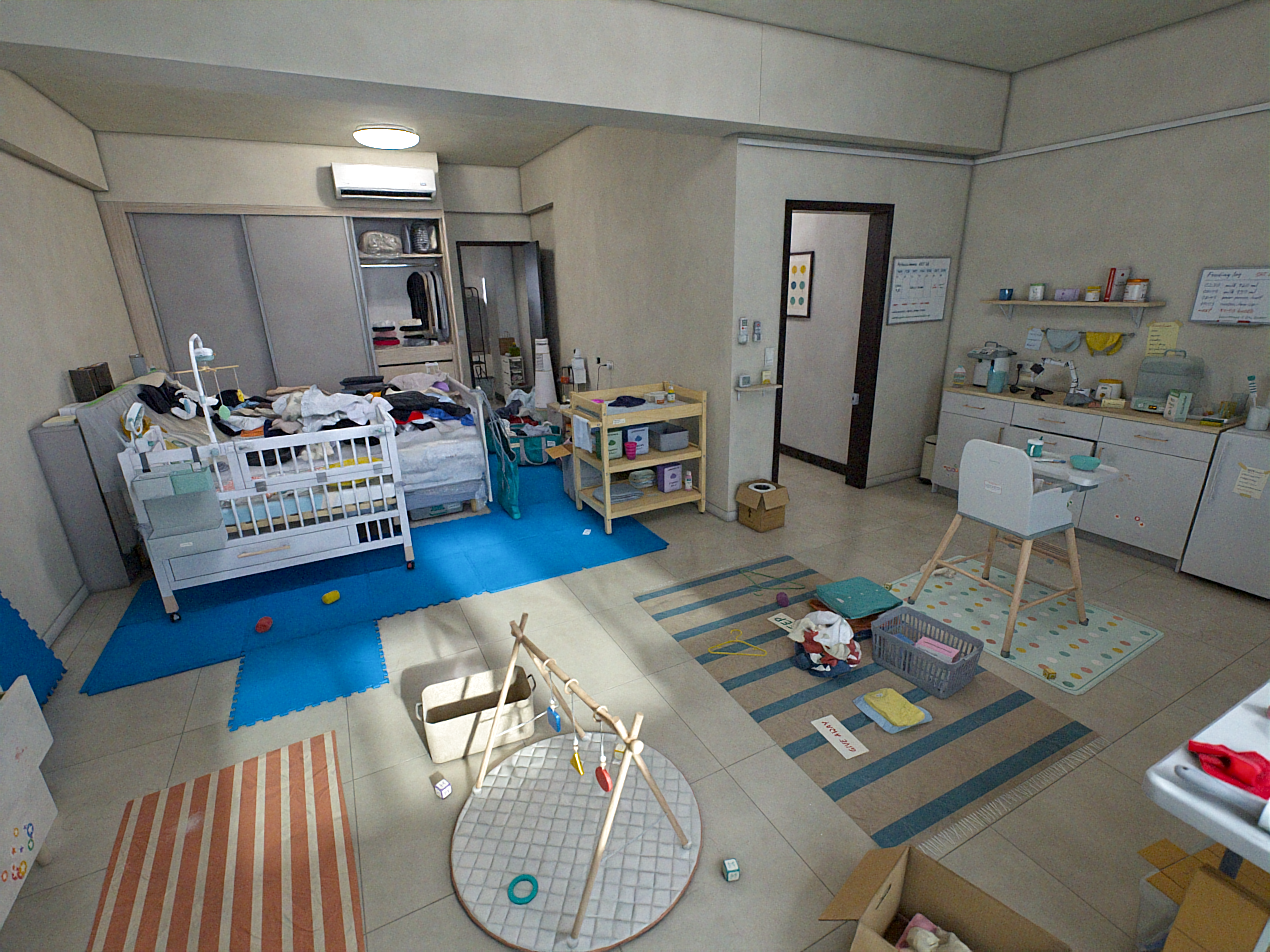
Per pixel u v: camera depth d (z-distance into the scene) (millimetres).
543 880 1728
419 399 4395
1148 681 2515
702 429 4217
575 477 4469
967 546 3794
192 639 3005
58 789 2126
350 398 4348
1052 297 4134
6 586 2746
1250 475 3005
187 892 1742
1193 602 3092
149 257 5297
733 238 3699
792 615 3072
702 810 1967
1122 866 1743
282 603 3325
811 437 5497
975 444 2759
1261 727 1246
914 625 2749
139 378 4292
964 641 2559
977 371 4421
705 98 3147
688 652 2799
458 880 1735
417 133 5260
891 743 2216
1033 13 3159
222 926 1646
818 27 3258
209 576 3185
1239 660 2630
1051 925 1592
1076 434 3721
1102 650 2723
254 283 5701
